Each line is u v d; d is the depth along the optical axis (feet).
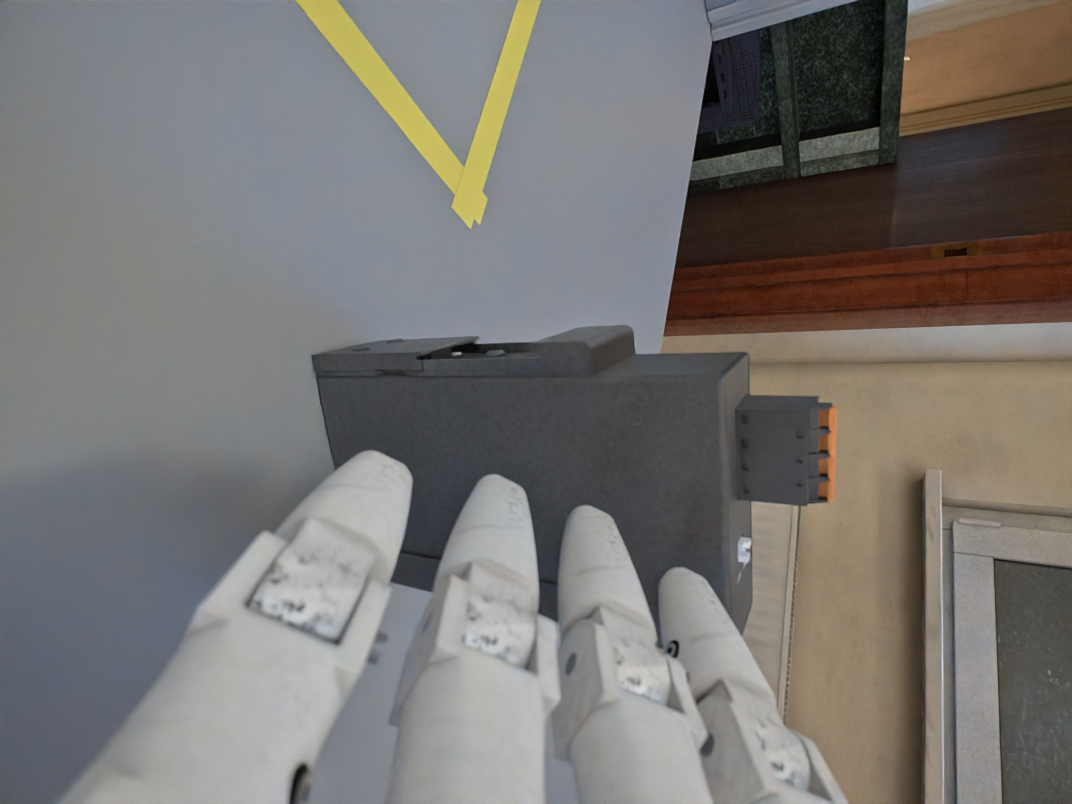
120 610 0.396
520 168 0.829
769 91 5.539
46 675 0.360
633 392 0.375
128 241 0.393
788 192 6.027
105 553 0.387
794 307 4.437
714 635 0.288
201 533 0.443
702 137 6.146
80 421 0.372
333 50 0.536
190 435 0.433
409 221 0.633
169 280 0.417
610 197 1.119
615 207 1.142
